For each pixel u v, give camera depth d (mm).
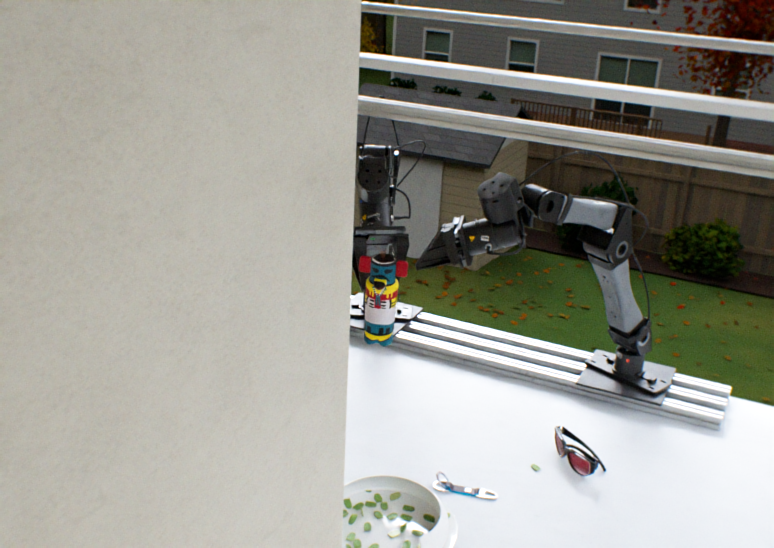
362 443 1893
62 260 742
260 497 1129
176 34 809
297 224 1070
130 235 810
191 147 862
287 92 991
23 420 741
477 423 1984
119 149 775
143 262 834
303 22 990
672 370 2169
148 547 936
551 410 2048
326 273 1161
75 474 811
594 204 1821
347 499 1692
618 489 1784
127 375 847
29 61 670
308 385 1182
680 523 1695
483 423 1985
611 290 1974
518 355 2228
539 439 1936
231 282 971
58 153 714
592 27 1989
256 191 977
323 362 1206
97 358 805
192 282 908
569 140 1097
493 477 1803
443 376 2170
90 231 764
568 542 1631
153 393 889
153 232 838
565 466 1849
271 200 1008
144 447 894
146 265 839
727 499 1770
